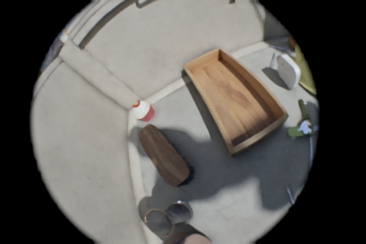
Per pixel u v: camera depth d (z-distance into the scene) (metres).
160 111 0.381
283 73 0.184
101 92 0.366
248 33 0.276
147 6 0.182
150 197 0.260
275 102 0.168
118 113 0.418
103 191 0.209
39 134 0.096
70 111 0.215
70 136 0.193
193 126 0.298
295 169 0.116
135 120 0.429
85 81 0.299
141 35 0.256
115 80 0.351
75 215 0.090
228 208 0.168
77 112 0.239
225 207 0.172
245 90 0.254
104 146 0.290
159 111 0.383
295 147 0.137
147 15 0.207
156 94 0.436
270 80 0.232
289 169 0.128
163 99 0.401
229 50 0.344
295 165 0.120
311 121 0.114
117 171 0.289
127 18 0.197
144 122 0.396
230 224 0.143
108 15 0.165
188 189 0.230
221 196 0.189
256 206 0.137
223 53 0.304
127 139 0.402
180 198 0.227
